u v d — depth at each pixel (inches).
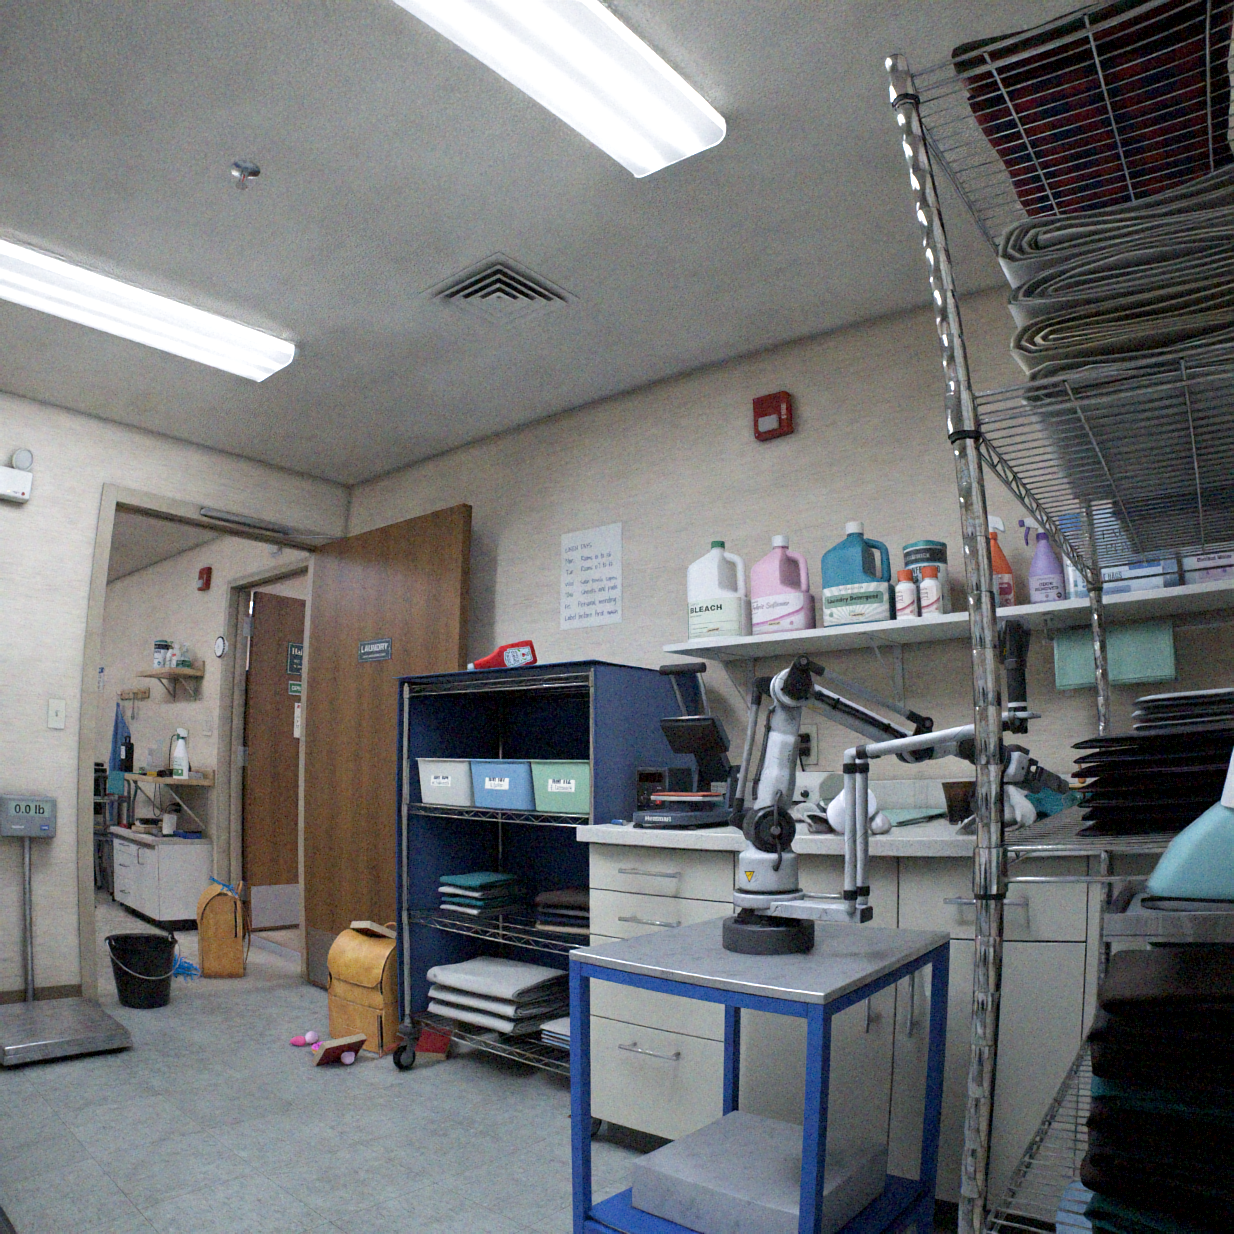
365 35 54.20
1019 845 27.08
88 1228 54.61
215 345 96.52
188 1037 102.38
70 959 107.51
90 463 120.58
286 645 196.81
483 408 126.75
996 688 27.32
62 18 49.22
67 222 72.34
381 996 107.08
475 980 99.80
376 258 85.65
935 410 92.53
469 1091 94.07
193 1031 105.25
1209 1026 23.63
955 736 47.84
